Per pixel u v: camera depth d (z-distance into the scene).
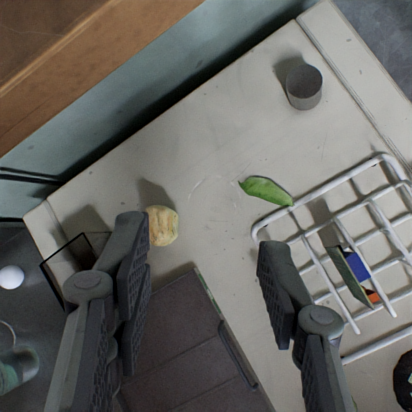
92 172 0.601
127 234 0.148
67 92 0.104
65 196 0.610
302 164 0.525
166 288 0.560
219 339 0.538
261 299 0.529
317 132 0.523
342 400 0.102
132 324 0.143
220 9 0.522
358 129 0.511
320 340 0.122
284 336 0.138
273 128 0.537
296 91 0.483
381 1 0.618
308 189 0.522
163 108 0.681
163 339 0.557
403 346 0.484
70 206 0.607
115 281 0.133
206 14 0.515
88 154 0.681
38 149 0.583
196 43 0.561
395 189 0.496
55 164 0.650
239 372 0.482
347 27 0.521
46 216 0.616
